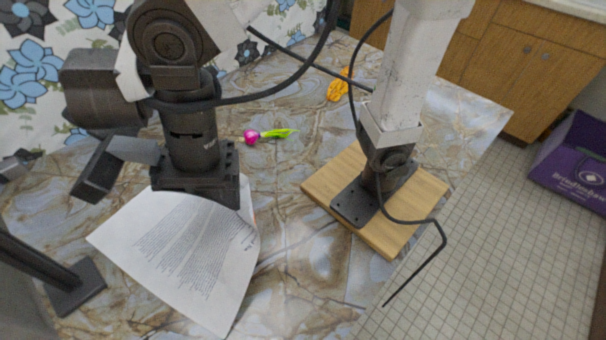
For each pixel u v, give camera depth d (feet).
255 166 1.826
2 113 1.530
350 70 1.448
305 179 1.780
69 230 1.486
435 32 0.910
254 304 1.305
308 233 1.546
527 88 5.525
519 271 4.600
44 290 1.264
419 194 1.688
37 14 1.416
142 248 1.439
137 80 0.750
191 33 0.705
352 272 1.423
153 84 0.836
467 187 5.650
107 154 1.000
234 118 2.108
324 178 1.727
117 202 1.606
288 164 1.851
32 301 3.558
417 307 4.169
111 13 1.635
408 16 0.886
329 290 1.362
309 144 1.977
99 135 1.057
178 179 1.044
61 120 1.753
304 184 1.691
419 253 4.707
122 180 1.704
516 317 4.152
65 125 1.785
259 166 1.828
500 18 5.186
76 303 1.237
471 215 5.235
